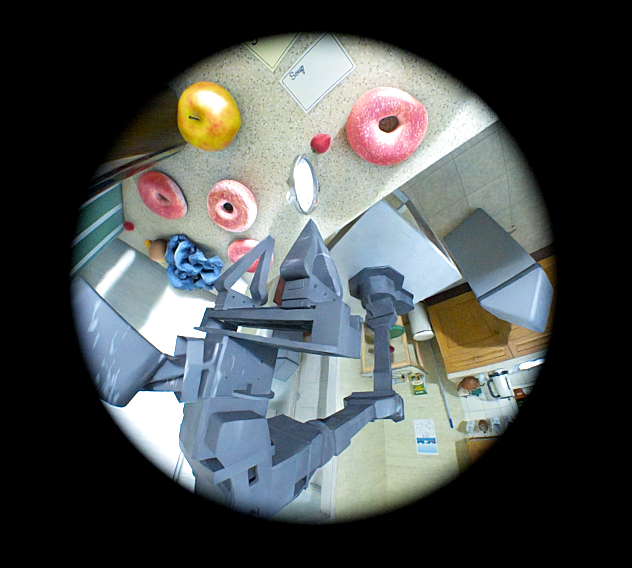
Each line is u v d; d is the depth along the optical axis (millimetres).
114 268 348
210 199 249
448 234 1212
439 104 148
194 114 137
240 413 85
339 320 77
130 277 371
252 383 99
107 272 332
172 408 326
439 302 1734
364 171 222
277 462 94
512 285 713
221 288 148
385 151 179
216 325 155
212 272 392
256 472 76
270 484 78
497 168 808
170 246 324
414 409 1725
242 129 191
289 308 98
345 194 251
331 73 142
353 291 667
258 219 298
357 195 250
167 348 378
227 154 216
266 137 199
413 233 456
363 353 2040
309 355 2685
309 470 113
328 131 189
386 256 530
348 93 156
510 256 755
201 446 67
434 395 1660
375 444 1600
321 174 232
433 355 1793
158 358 56
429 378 1800
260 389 103
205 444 69
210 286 418
